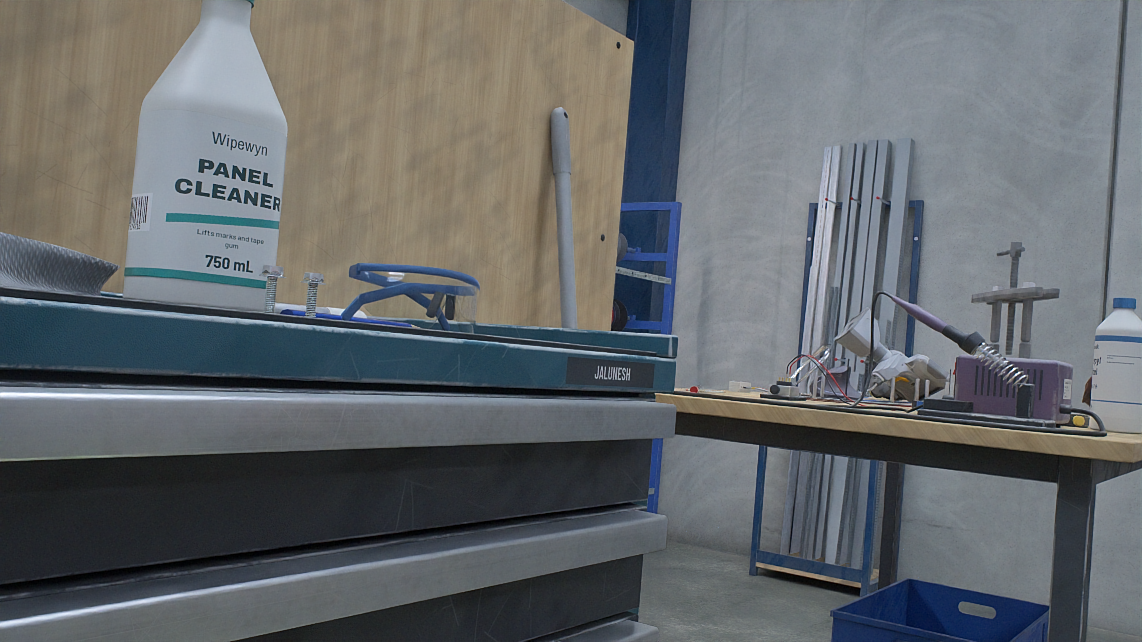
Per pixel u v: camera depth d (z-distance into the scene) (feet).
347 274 3.826
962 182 14.873
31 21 2.837
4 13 2.778
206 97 1.910
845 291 15.429
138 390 1.329
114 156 3.055
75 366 1.274
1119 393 5.023
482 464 1.927
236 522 1.481
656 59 17.842
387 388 2.913
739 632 11.649
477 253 4.425
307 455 1.582
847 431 4.785
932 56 15.269
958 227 14.859
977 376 4.960
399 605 1.764
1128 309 5.104
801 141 16.420
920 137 15.286
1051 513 13.848
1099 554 13.470
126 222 3.096
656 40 17.871
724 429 5.164
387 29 3.930
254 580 1.420
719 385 16.965
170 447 1.293
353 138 3.817
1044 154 14.239
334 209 3.759
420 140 4.106
